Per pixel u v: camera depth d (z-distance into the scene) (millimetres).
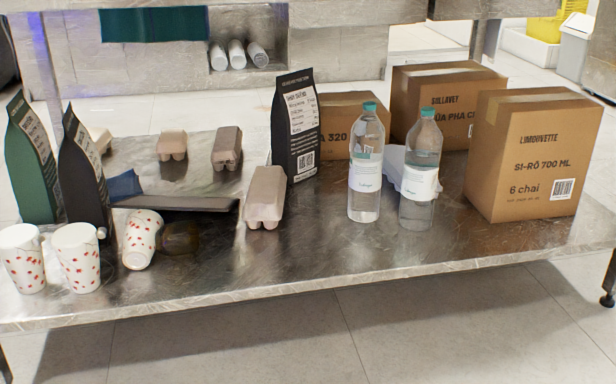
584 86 3005
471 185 1427
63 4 760
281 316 1377
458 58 3746
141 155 1718
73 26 2741
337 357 1253
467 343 1294
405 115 1742
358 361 1242
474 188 1411
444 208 1412
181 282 1134
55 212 1343
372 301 1429
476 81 1647
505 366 1228
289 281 1134
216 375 1206
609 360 1237
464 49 3982
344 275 1153
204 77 3009
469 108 1687
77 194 1185
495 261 1227
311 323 1354
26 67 2783
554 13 1460
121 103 2887
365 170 1273
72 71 2844
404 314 1385
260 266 1182
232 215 1380
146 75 2936
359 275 1160
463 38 4053
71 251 1033
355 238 1282
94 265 1084
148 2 783
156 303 1077
